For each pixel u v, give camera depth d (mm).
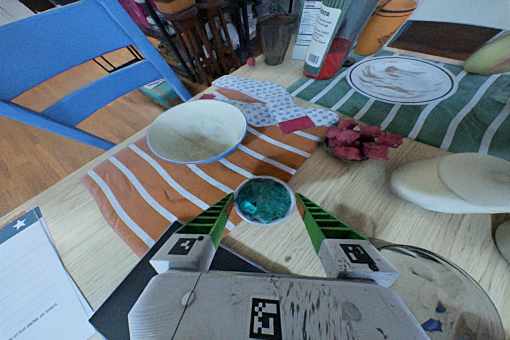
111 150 272
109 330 148
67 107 304
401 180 164
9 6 1435
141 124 1334
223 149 240
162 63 350
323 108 273
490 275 150
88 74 1824
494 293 144
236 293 60
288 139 245
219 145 245
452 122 233
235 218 195
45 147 1310
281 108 270
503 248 153
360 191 199
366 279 72
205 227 108
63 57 267
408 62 284
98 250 195
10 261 197
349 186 204
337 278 72
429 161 149
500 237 157
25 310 171
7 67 233
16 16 1492
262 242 182
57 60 264
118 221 207
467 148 210
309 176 215
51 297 174
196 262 77
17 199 1089
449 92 239
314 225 105
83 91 310
